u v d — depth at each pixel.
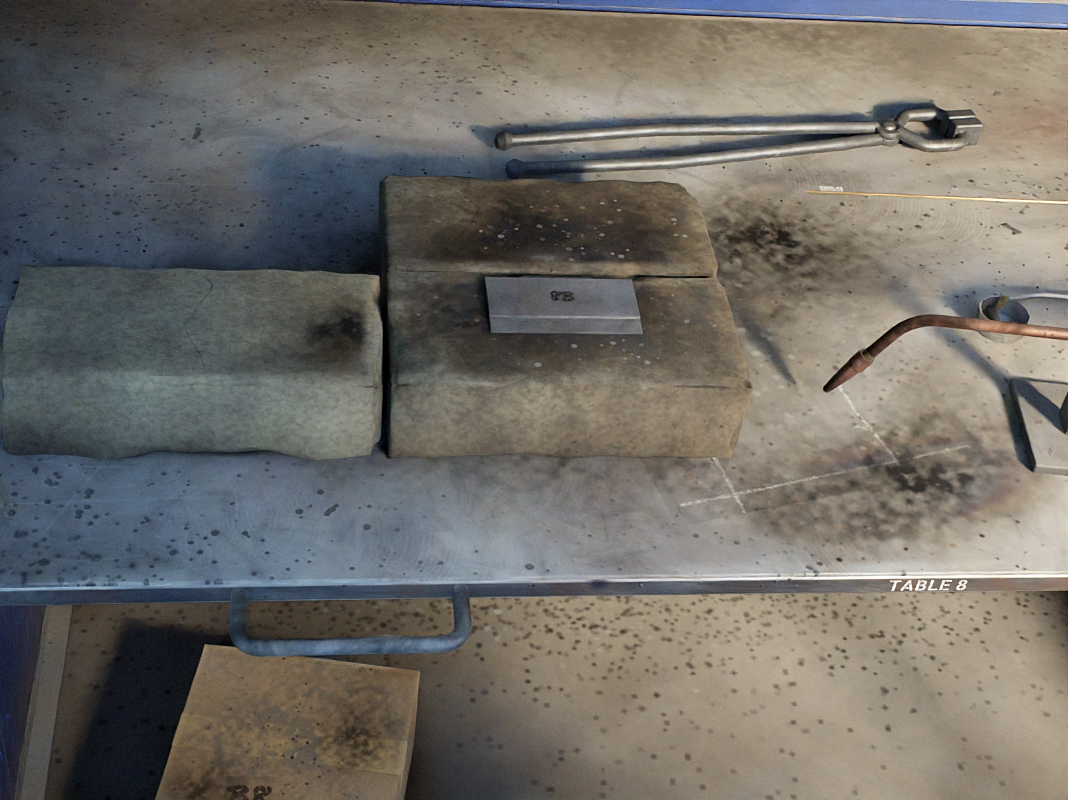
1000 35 1.568
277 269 1.183
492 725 2.022
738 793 1.987
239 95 1.348
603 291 1.093
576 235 1.144
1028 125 1.450
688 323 1.084
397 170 1.293
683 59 1.472
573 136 1.337
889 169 1.372
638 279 1.115
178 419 1.007
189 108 1.326
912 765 2.047
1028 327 1.080
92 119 1.299
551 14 1.506
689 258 1.139
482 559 0.993
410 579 0.976
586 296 1.087
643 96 1.417
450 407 1.026
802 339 1.188
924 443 1.116
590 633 2.147
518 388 1.022
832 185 1.344
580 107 1.392
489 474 1.049
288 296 1.060
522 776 1.971
